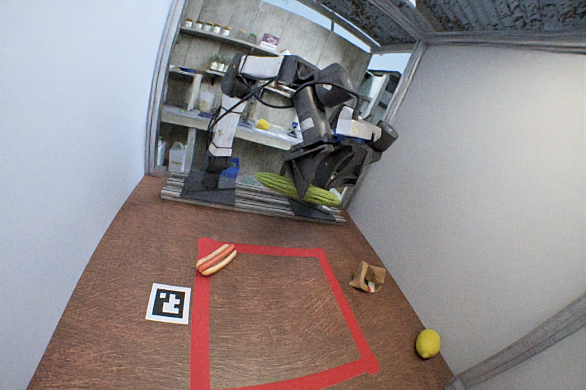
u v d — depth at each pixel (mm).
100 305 262
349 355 381
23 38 84
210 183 680
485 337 325
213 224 608
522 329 250
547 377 121
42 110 142
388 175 811
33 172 149
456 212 509
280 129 2093
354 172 456
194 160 2169
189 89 1787
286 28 1660
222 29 1526
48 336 158
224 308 393
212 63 1561
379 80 3116
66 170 223
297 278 549
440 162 584
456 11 788
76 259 267
